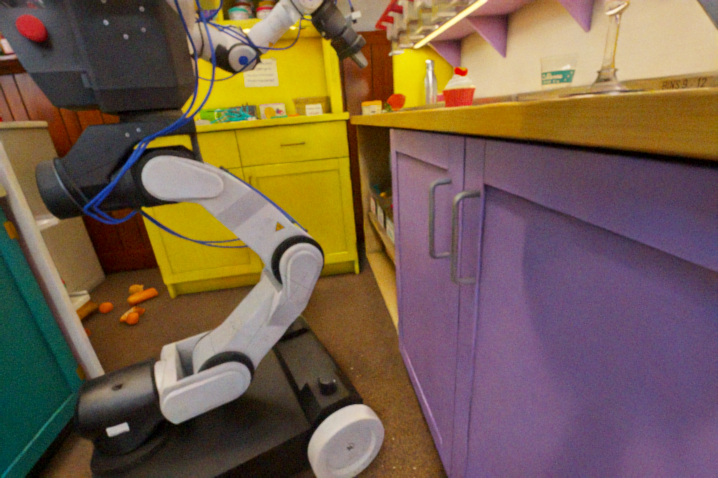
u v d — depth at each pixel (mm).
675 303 197
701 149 160
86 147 558
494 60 1267
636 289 223
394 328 1409
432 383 782
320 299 1684
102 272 2099
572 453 308
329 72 1644
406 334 1014
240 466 718
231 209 702
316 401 815
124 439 720
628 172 214
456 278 464
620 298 237
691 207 178
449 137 498
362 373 1175
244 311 857
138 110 601
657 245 200
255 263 1784
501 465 463
